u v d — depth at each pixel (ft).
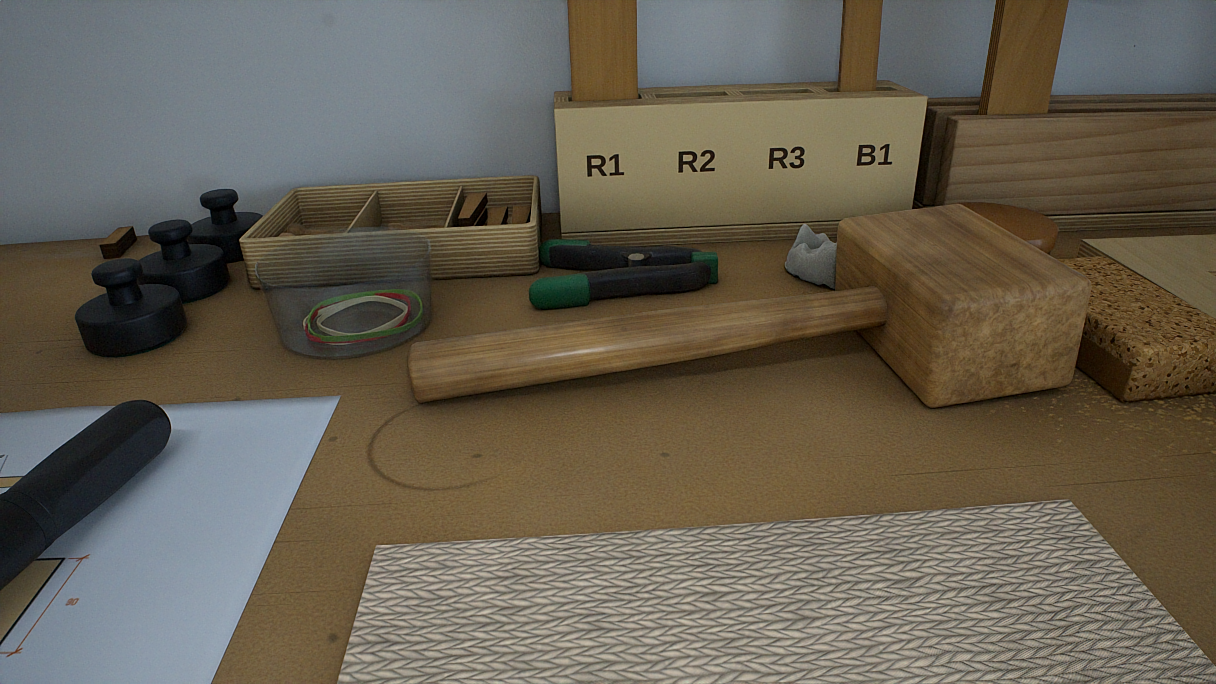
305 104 1.930
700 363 1.312
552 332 1.213
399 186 1.951
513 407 1.206
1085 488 0.984
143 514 0.995
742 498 0.995
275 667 0.776
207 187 2.009
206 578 0.890
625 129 1.688
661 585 0.848
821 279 1.558
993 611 0.795
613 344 1.197
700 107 1.675
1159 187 1.792
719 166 1.738
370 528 0.964
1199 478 0.991
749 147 1.721
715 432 1.129
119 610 0.846
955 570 0.850
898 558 0.871
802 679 0.732
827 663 0.748
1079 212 1.810
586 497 1.007
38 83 1.862
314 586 0.877
